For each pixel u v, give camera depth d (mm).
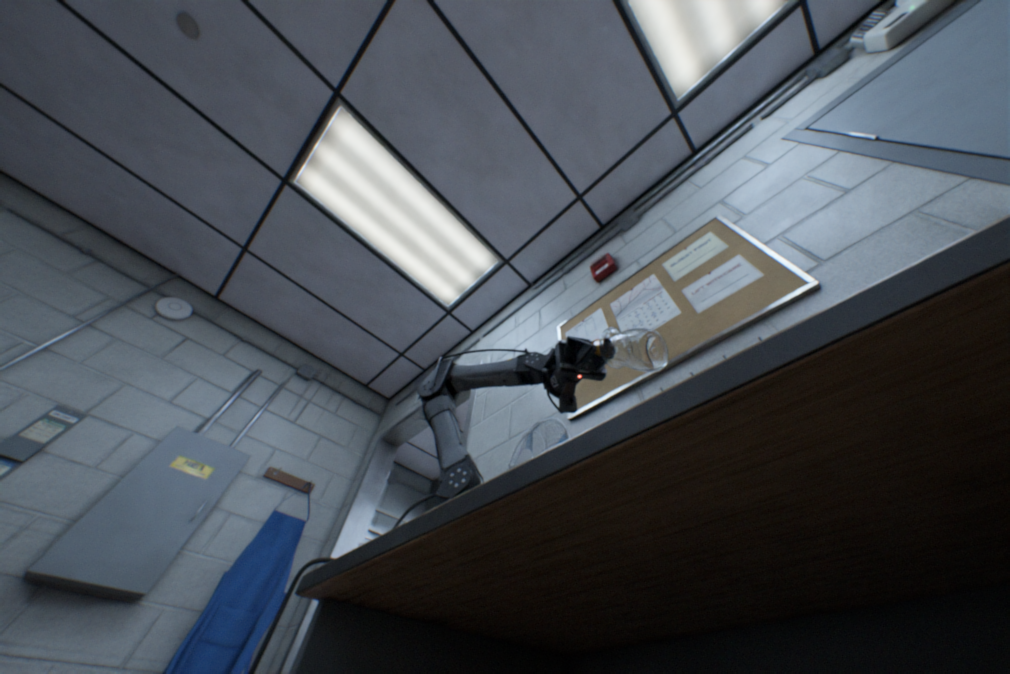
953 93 922
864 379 193
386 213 1983
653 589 429
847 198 959
